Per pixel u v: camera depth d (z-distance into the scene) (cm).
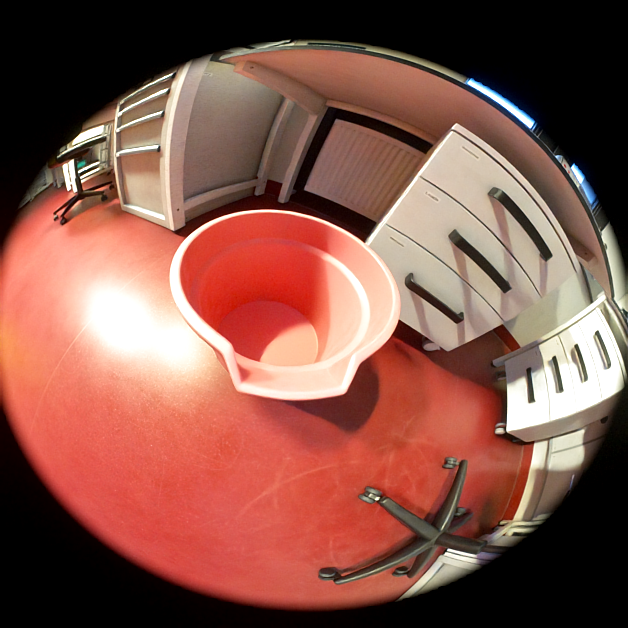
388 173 61.6
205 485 26.1
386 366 57.1
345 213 95.5
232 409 38.3
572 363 26.8
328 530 25.4
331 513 29.0
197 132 29.2
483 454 48.6
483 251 27.4
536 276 22.2
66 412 17.7
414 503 33.2
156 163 33.5
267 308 54.0
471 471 42.8
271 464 33.9
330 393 17.5
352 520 28.2
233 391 40.5
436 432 49.4
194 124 24.8
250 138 49.8
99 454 17.9
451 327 47.2
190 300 23.9
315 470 35.5
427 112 16.5
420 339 68.7
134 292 42.8
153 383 34.3
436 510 31.5
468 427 54.1
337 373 21.0
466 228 26.1
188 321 15.9
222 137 39.3
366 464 39.1
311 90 23.3
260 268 42.2
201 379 39.3
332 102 33.1
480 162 13.7
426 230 31.1
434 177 21.4
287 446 37.3
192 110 18.2
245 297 49.9
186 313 16.2
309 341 52.6
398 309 25.7
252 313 51.7
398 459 41.6
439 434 49.3
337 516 28.6
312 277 44.2
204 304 31.0
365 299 34.8
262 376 19.7
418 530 19.3
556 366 34.6
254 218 29.6
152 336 39.6
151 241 53.8
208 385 39.2
